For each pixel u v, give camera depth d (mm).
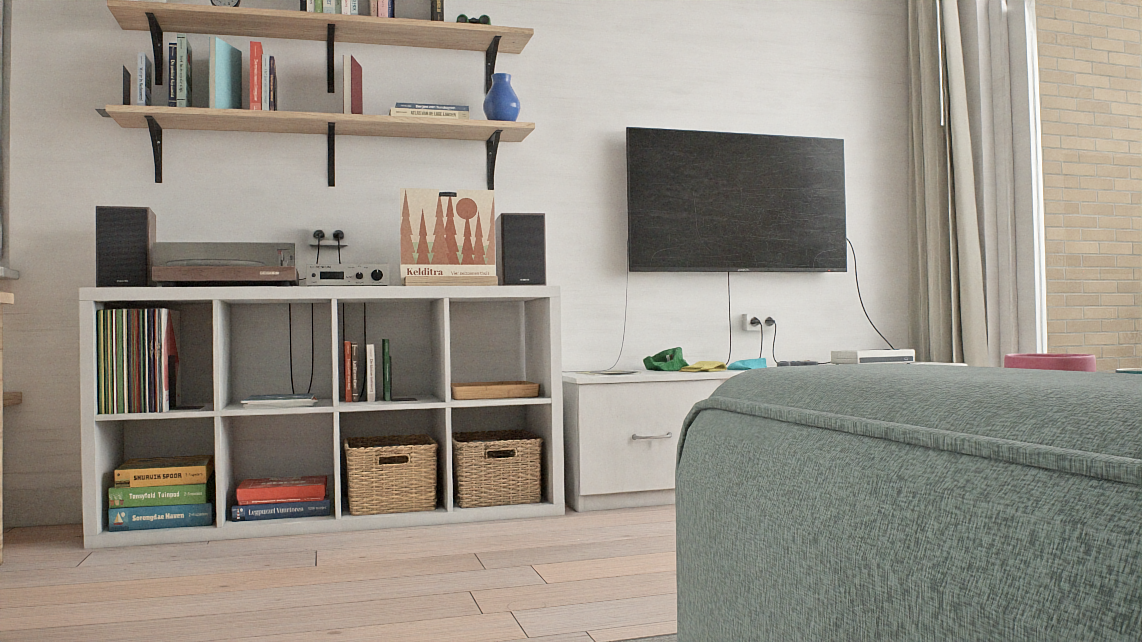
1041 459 213
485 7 3278
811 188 3565
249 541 2591
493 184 3272
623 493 3010
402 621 1853
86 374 2511
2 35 2839
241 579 2183
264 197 3043
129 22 2850
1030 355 1498
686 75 3507
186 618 1877
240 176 3021
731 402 379
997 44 3488
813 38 3677
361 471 2770
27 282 2824
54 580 2170
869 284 3734
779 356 3604
